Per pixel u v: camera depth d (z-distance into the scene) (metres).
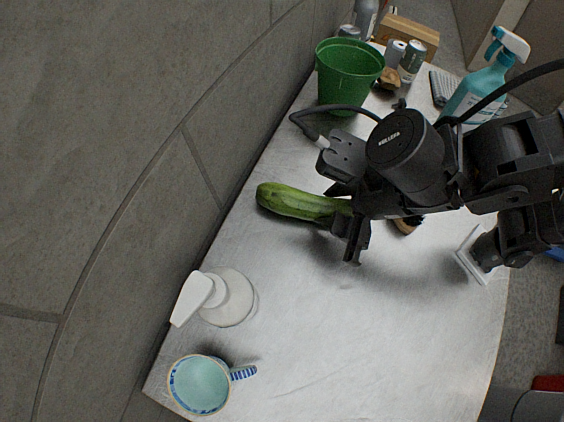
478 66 1.854
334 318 0.343
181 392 0.250
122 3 0.106
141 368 0.295
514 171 0.151
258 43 0.291
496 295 0.354
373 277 0.369
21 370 0.100
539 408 0.471
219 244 0.383
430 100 0.541
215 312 0.256
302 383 0.304
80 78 0.108
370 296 0.357
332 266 0.375
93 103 0.125
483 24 1.632
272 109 0.446
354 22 0.516
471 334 0.329
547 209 0.223
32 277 0.113
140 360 0.288
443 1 2.858
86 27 0.094
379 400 0.293
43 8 0.063
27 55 0.069
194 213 0.318
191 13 0.164
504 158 0.160
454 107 0.426
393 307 0.350
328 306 0.350
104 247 0.179
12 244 0.095
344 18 0.704
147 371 0.316
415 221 0.370
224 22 0.209
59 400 0.139
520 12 1.188
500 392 0.737
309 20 0.422
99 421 0.204
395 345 0.326
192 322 0.333
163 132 0.203
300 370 0.312
